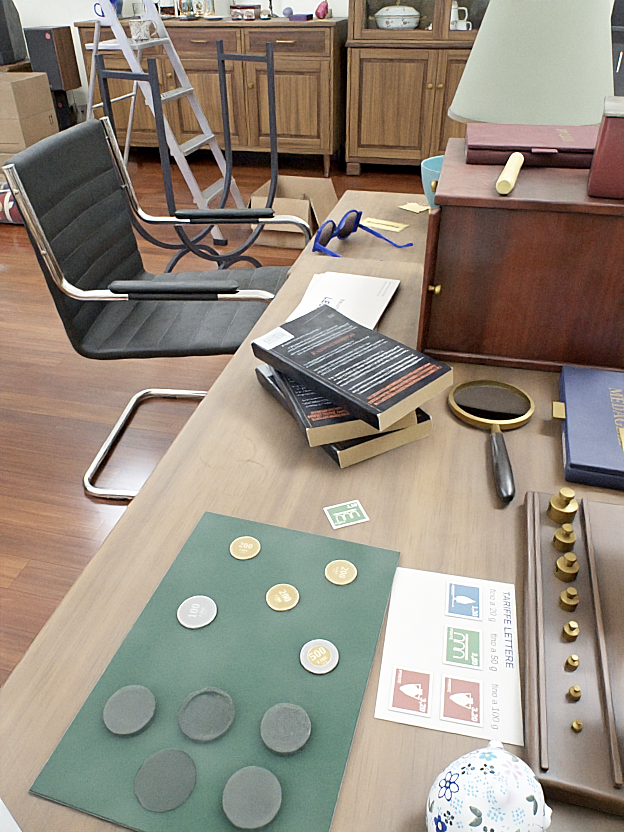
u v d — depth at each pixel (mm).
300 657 423
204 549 507
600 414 620
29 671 423
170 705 399
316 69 3867
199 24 3869
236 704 399
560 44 916
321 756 371
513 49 938
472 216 657
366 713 396
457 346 744
